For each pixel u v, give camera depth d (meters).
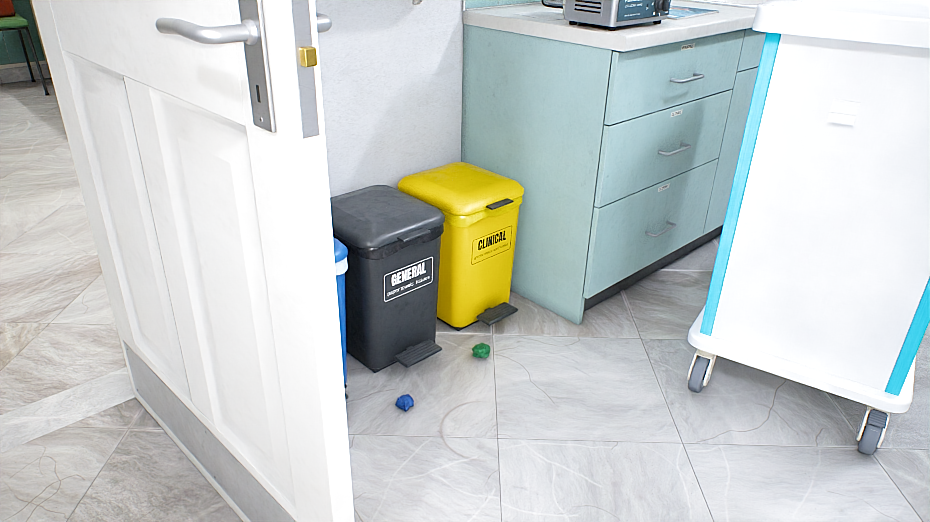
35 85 4.743
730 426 1.687
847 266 1.494
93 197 1.411
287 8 0.687
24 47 4.693
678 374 1.876
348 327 1.852
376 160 2.018
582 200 1.926
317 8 1.710
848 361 1.572
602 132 1.807
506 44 1.958
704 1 2.349
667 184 2.127
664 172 2.086
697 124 2.125
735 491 1.495
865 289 1.491
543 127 1.950
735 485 1.510
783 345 1.645
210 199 0.983
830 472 1.552
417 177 1.999
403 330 1.848
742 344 1.704
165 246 1.184
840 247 1.487
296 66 0.716
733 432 1.667
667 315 2.155
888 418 1.568
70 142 1.403
